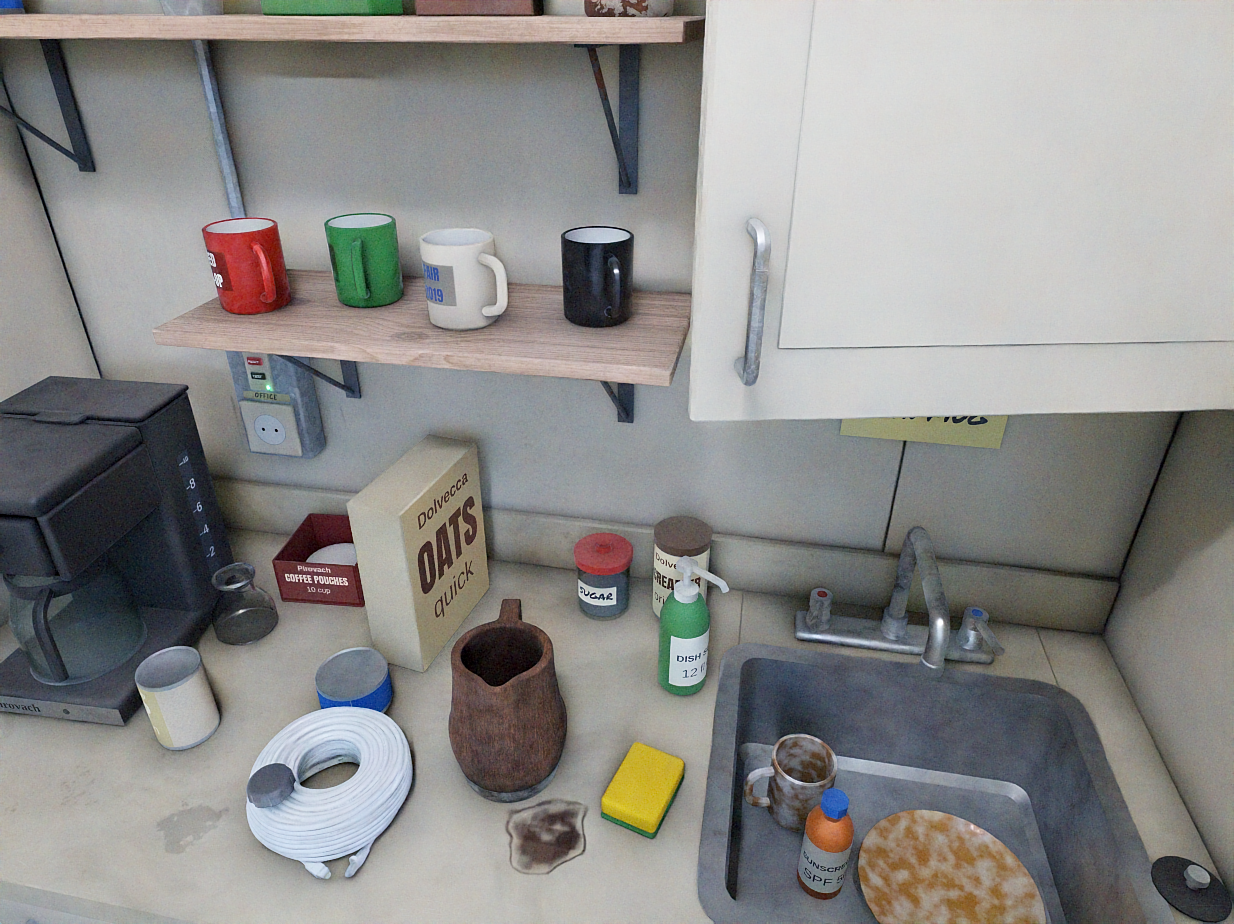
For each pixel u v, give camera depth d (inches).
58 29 29.94
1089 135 20.44
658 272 40.12
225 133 40.17
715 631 44.49
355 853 32.80
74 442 36.32
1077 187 21.06
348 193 41.31
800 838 40.59
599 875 31.98
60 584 36.86
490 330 35.55
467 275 34.24
